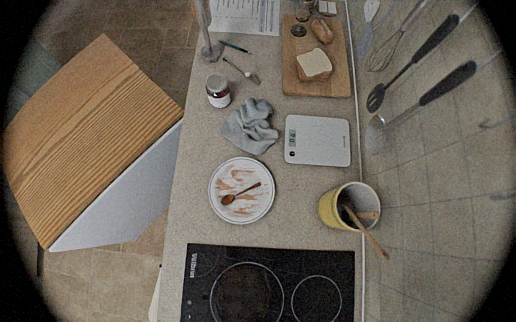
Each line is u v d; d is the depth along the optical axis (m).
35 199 0.778
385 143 0.620
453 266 0.354
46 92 0.897
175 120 0.910
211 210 0.695
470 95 0.348
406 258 0.487
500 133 0.288
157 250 1.479
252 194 0.708
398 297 0.493
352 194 0.681
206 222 0.685
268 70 0.837
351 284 0.656
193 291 0.626
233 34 0.872
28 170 0.804
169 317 0.607
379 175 0.640
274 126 0.780
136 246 1.476
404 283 0.480
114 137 0.865
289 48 0.843
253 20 0.895
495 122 0.298
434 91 0.358
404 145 0.535
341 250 0.687
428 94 0.373
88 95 0.904
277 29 0.890
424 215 0.447
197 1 0.581
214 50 0.812
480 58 0.321
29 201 0.773
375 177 0.661
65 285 1.362
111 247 1.460
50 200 0.783
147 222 1.429
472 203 0.334
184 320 0.603
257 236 0.683
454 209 0.371
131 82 0.931
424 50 0.385
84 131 0.863
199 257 0.652
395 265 0.524
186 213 0.688
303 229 0.697
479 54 0.323
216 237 0.675
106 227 1.014
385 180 0.608
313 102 0.814
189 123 0.764
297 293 0.642
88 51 0.962
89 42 1.878
